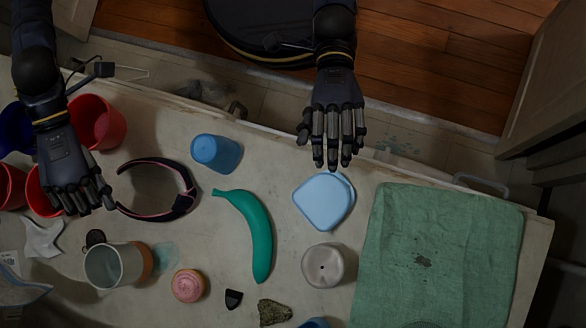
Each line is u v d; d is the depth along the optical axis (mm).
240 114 1873
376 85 1797
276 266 893
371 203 874
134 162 903
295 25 1594
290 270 888
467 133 1721
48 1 792
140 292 933
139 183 953
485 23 1746
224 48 1911
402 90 1779
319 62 786
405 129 1762
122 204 956
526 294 811
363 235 871
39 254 977
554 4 1705
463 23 1761
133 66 1972
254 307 893
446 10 1776
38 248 972
